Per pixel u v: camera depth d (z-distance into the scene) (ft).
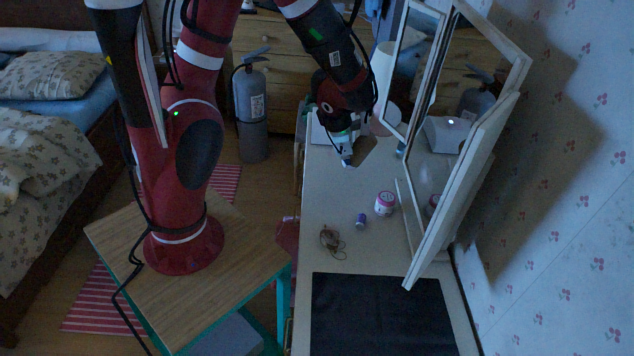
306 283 2.907
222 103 8.753
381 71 3.991
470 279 2.882
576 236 1.780
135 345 4.715
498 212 2.534
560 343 1.831
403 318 2.724
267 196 7.097
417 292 2.916
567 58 1.920
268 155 8.110
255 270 2.854
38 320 4.841
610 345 1.526
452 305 2.853
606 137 1.632
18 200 4.478
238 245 3.029
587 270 1.693
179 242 2.670
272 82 7.507
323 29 2.128
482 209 2.767
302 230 3.335
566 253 1.842
